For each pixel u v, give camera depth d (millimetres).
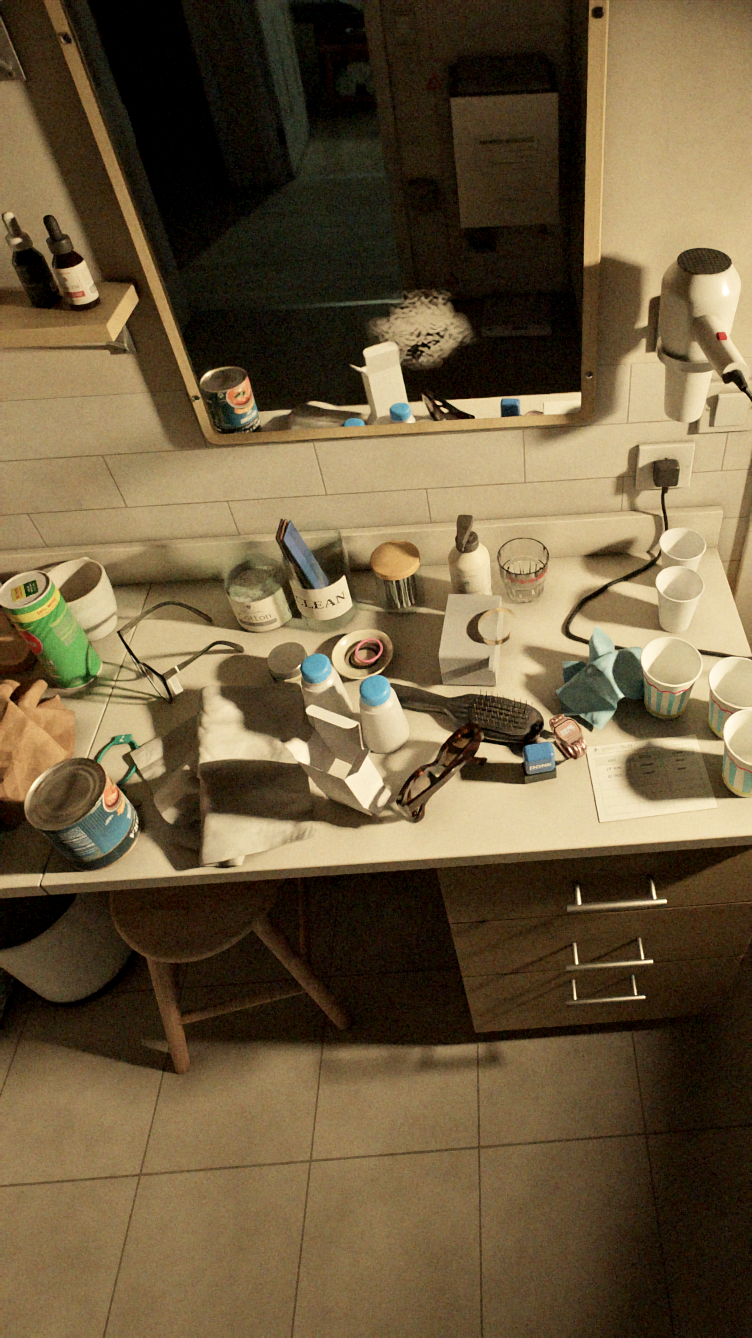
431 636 1211
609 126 890
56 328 894
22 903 1648
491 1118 1471
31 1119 1490
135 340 1030
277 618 1215
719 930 1227
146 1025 1597
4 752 1045
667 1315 1278
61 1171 1432
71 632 1110
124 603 1277
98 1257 1347
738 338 1082
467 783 1034
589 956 1268
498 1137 1450
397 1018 1594
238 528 1259
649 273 1011
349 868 970
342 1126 1468
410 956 1677
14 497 1190
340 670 1149
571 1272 1317
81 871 963
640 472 1219
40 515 1217
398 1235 1357
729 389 1127
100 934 1567
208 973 1663
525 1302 1293
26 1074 1542
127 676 1172
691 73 858
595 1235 1350
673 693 1040
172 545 1255
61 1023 1604
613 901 1054
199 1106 1497
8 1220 1385
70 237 936
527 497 1252
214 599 1277
